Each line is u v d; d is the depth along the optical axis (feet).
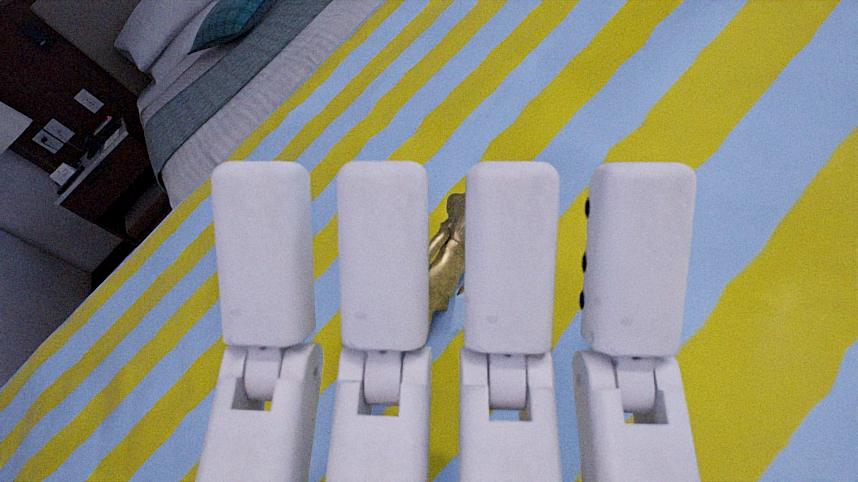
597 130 0.631
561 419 0.456
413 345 0.221
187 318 0.973
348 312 0.220
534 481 0.198
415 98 0.980
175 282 1.103
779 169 0.478
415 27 1.213
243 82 3.965
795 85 0.526
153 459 0.762
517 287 0.211
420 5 1.266
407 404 0.216
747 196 0.479
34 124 7.357
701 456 0.376
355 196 0.208
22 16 6.745
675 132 0.570
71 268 8.441
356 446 0.208
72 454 0.910
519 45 0.893
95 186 7.105
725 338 0.415
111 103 7.875
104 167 6.984
